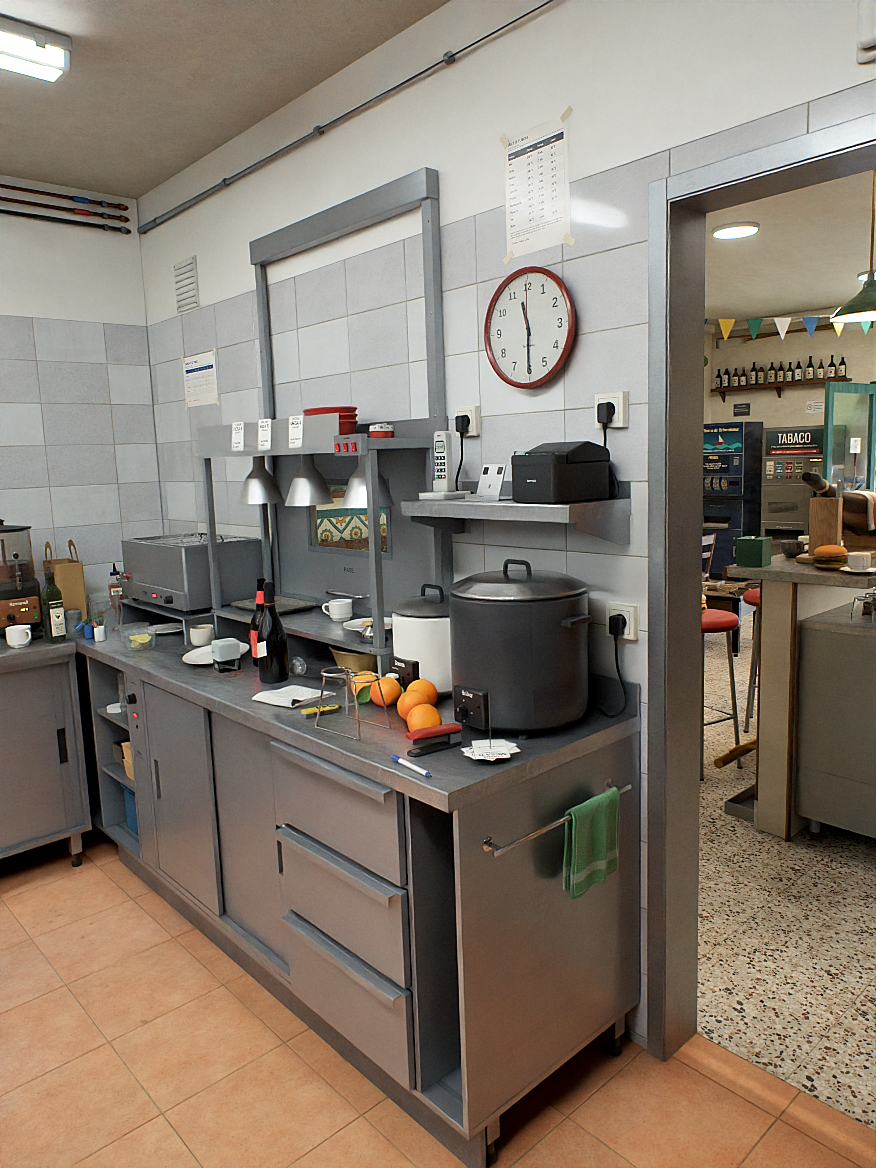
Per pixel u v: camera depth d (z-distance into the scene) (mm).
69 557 3668
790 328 9057
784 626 3143
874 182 3300
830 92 1530
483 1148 1760
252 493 2835
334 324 2748
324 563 2910
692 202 1805
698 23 1701
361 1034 1938
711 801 3605
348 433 2548
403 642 2175
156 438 3885
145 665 2687
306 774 1981
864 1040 2137
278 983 2362
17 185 3408
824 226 5399
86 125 2910
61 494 3623
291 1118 1950
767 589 3176
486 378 2264
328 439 2323
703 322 1926
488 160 2165
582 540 2085
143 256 3756
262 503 3088
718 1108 1935
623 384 1940
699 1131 1872
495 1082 1753
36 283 3486
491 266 2201
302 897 2068
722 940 2591
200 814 2524
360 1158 1831
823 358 8836
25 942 2715
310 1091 2031
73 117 2840
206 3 2165
